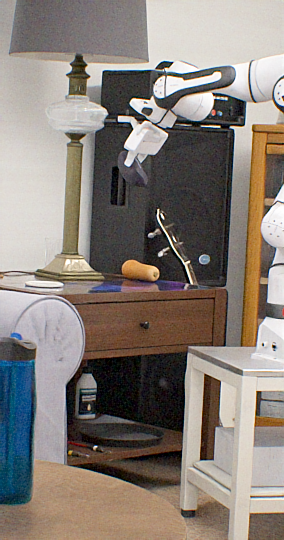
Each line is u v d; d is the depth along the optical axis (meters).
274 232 3.603
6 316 3.439
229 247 5.210
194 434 3.871
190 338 4.142
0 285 3.974
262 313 5.002
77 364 3.553
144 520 2.052
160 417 4.652
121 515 2.074
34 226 4.593
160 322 4.055
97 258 4.697
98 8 4.094
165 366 4.646
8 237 4.527
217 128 4.714
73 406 4.383
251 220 4.763
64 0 4.090
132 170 4.053
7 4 4.441
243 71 3.790
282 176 4.771
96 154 4.692
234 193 5.202
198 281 4.728
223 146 4.777
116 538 1.948
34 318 3.434
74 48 4.085
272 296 3.700
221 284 4.789
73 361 3.532
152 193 4.556
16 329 3.411
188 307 4.124
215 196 4.745
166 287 4.153
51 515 2.054
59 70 4.604
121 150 4.605
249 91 3.788
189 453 3.872
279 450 3.620
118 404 4.636
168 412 4.758
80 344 3.546
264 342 3.692
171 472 4.438
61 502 2.134
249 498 3.529
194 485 3.884
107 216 4.659
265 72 3.745
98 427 4.277
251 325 4.785
